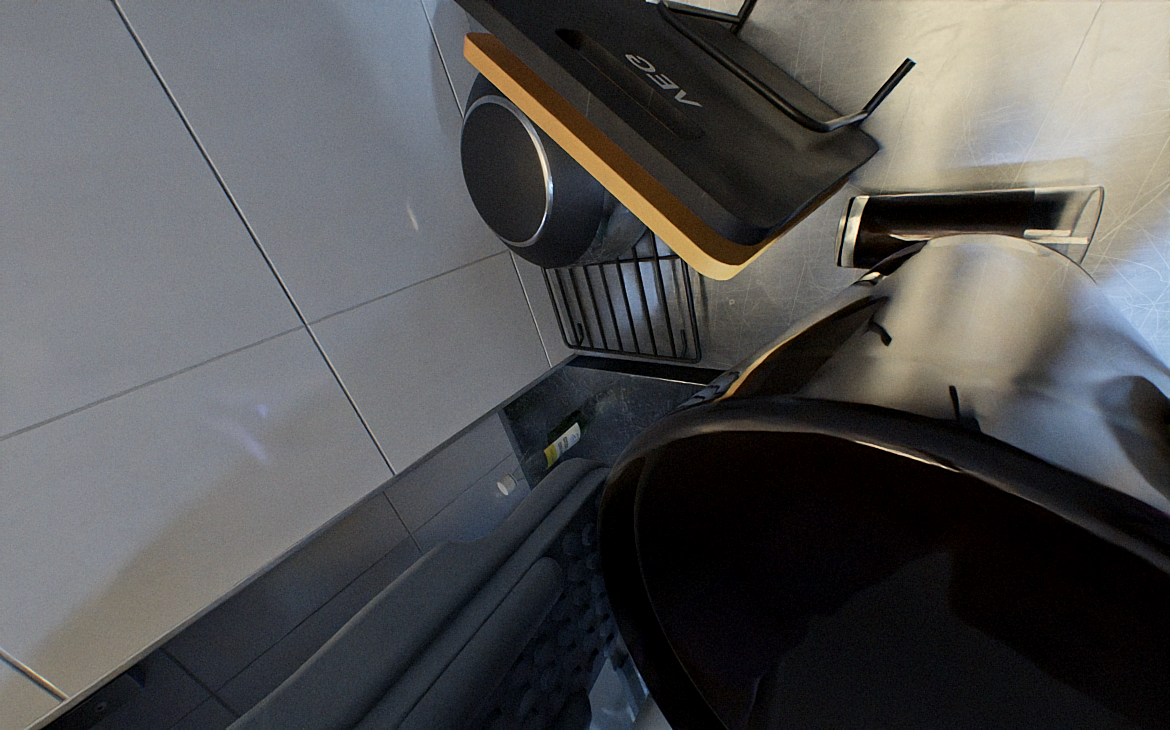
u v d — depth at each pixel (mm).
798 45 333
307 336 447
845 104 331
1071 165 270
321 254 451
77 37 320
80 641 343
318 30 435
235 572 416
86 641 346
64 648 337
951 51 281
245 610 570
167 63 357
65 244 323
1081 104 256
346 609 668
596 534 57
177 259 369
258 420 421
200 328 384
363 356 490
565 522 51
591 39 202
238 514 414
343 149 460
